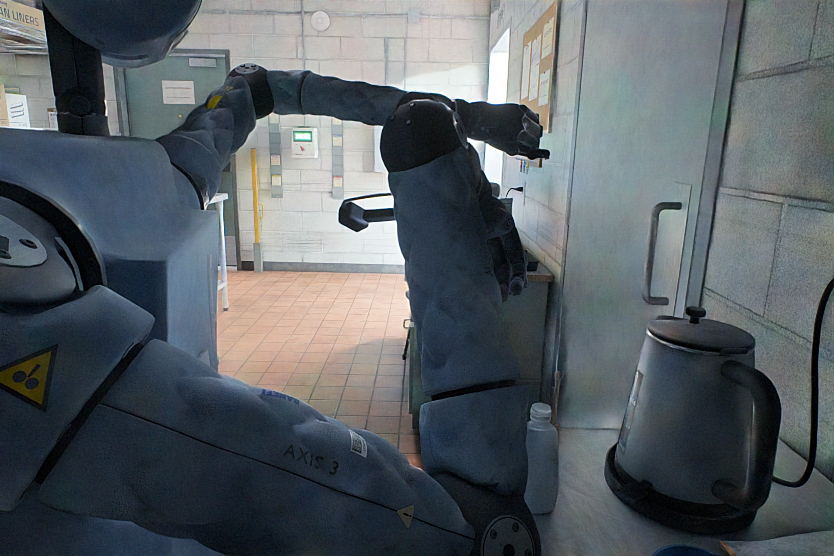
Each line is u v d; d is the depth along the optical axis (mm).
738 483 634
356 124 5174
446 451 351
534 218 2792
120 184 406
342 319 4058
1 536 333
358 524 285
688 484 630
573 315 2026
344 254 5467
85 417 242
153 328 382
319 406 2718
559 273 2262
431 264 388
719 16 1063
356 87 911
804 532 634
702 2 1130
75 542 347
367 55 5030
